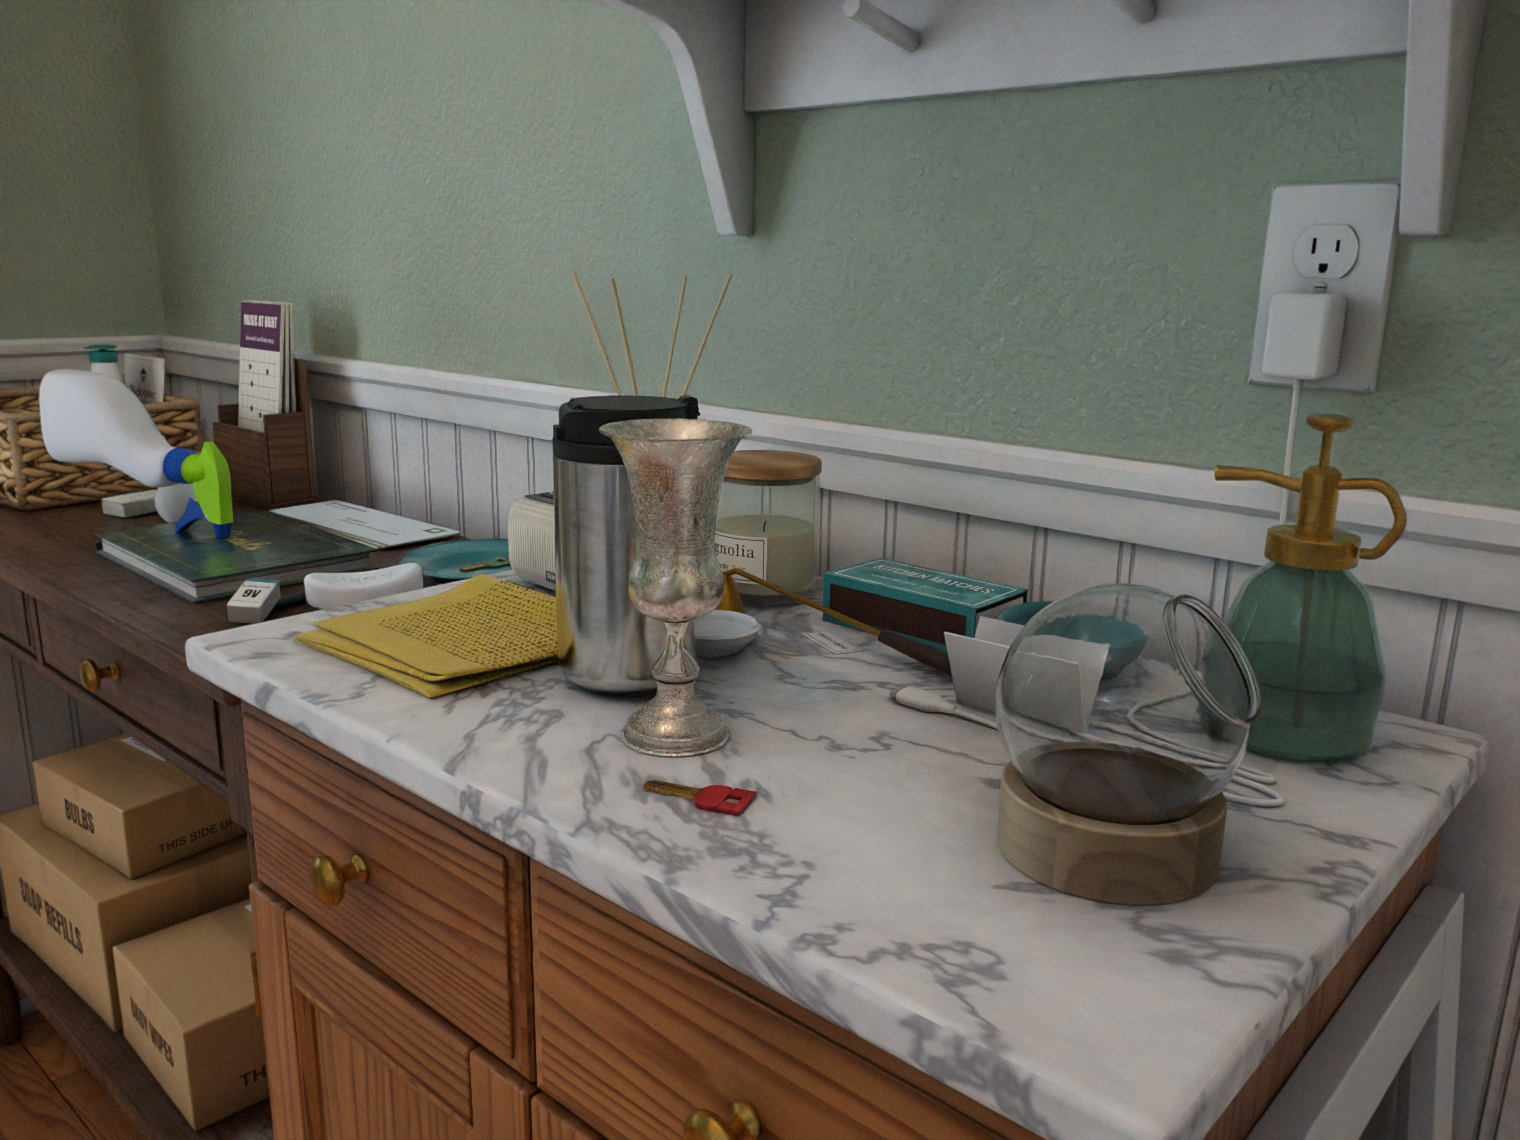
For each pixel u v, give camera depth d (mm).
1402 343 653
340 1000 730
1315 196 664
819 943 426
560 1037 569
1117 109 736
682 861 482
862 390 906
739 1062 481
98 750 1530
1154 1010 391
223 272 1579
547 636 731
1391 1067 546
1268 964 419
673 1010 505
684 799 538
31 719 1697
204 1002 1248
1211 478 722
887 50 820
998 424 832
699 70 875
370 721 621
